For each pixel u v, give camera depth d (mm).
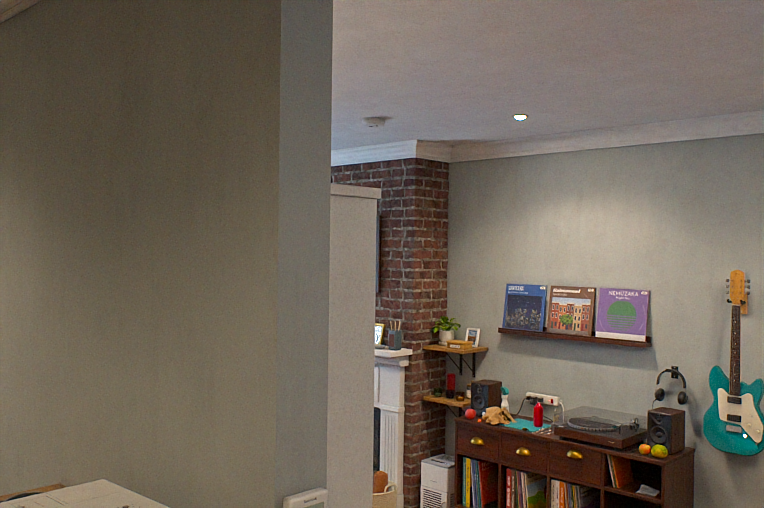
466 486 4790
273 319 1291
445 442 5442
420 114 4123
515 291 5011
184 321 1491
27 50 2063
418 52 2851
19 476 2082
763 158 3954
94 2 1778
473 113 4072
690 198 4220
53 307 1930
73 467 1841
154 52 1580
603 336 4525
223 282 1397
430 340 5308
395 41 2707
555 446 4321
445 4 2297
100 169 1751
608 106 3830
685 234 4238
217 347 1409
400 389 5182
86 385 1794
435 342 5346
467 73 3171
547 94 3564
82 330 1811
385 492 4881
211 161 1428
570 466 4253
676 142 4277
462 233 5346
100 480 1570
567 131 4620
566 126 4441
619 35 2595
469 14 2390
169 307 1531
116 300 1691
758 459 3961
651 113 4001
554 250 4825
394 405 5209
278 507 1292
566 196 4767
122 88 1678
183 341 1493
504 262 5094
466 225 5322
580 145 4669
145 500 1449
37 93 2012
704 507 4154
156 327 1567
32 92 2036
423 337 5249
